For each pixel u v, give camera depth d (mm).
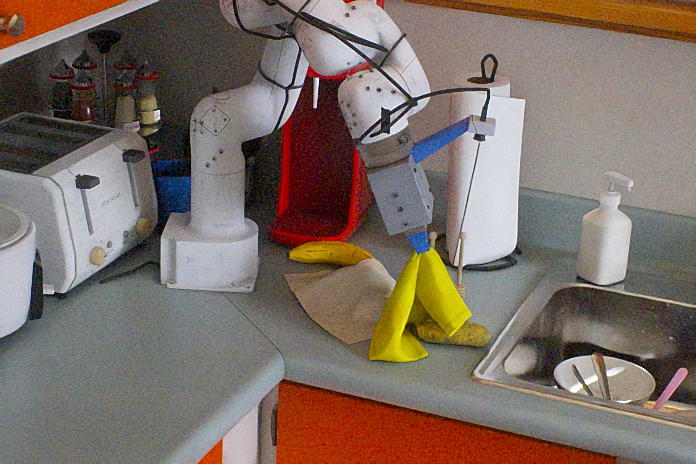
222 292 2226
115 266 2297
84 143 2255
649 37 2307
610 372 2311
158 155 2698
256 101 2206
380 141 1975
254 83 2244
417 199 1984
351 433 2082
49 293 2076
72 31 1897
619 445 1883
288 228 2417
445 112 2478
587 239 2302
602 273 2298
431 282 2054
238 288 2229
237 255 2223
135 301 2182
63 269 2136
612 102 2364
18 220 2048
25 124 2327
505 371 2023
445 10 2420
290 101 2238
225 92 2195
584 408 1941
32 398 1895
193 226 2238
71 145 2244
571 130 2405
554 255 2422
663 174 2371
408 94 1966
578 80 2373
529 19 2371
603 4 2281
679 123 2334
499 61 2413
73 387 1927
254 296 2218
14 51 1784
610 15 2282
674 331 2279
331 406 2079
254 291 2235
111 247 2235
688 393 2298
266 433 2161
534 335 2199
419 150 2003
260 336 2094
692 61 2294
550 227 2454
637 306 2291
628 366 2299
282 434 2127
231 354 2037
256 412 2135
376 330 2078
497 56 2412
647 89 2335
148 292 2213
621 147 2383
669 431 1893
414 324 2152
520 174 2464
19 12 1745
